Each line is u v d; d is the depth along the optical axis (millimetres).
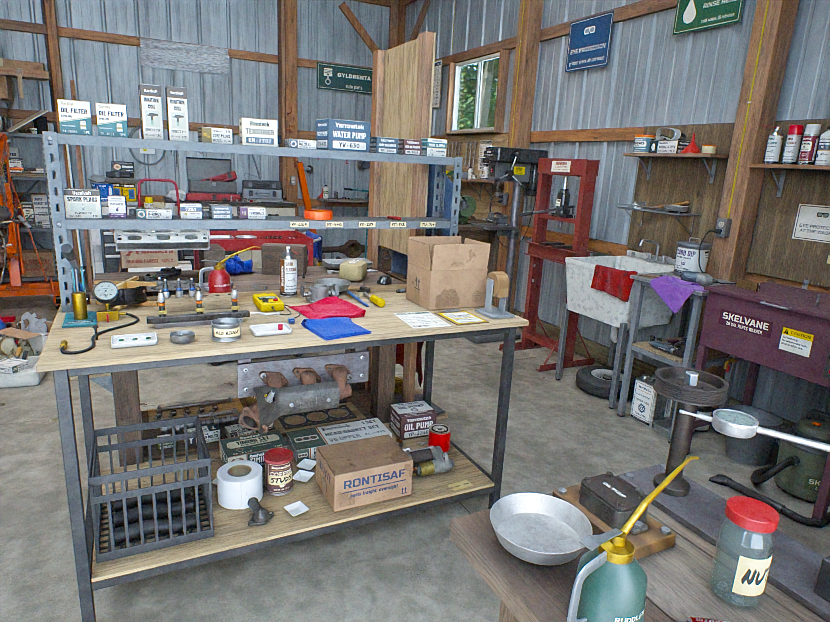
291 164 6802
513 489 2605
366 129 2186
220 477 1979
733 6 3244
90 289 5775
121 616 1781
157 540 1754
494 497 2253
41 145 5386
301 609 1847
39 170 5469
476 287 2214
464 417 3327
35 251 5674
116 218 1908
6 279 5528
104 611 1797
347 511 2004
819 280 2926
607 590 669
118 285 1913
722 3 3301
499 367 4196
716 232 3190
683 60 3600
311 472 2215
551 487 2638
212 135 1972
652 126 3780
